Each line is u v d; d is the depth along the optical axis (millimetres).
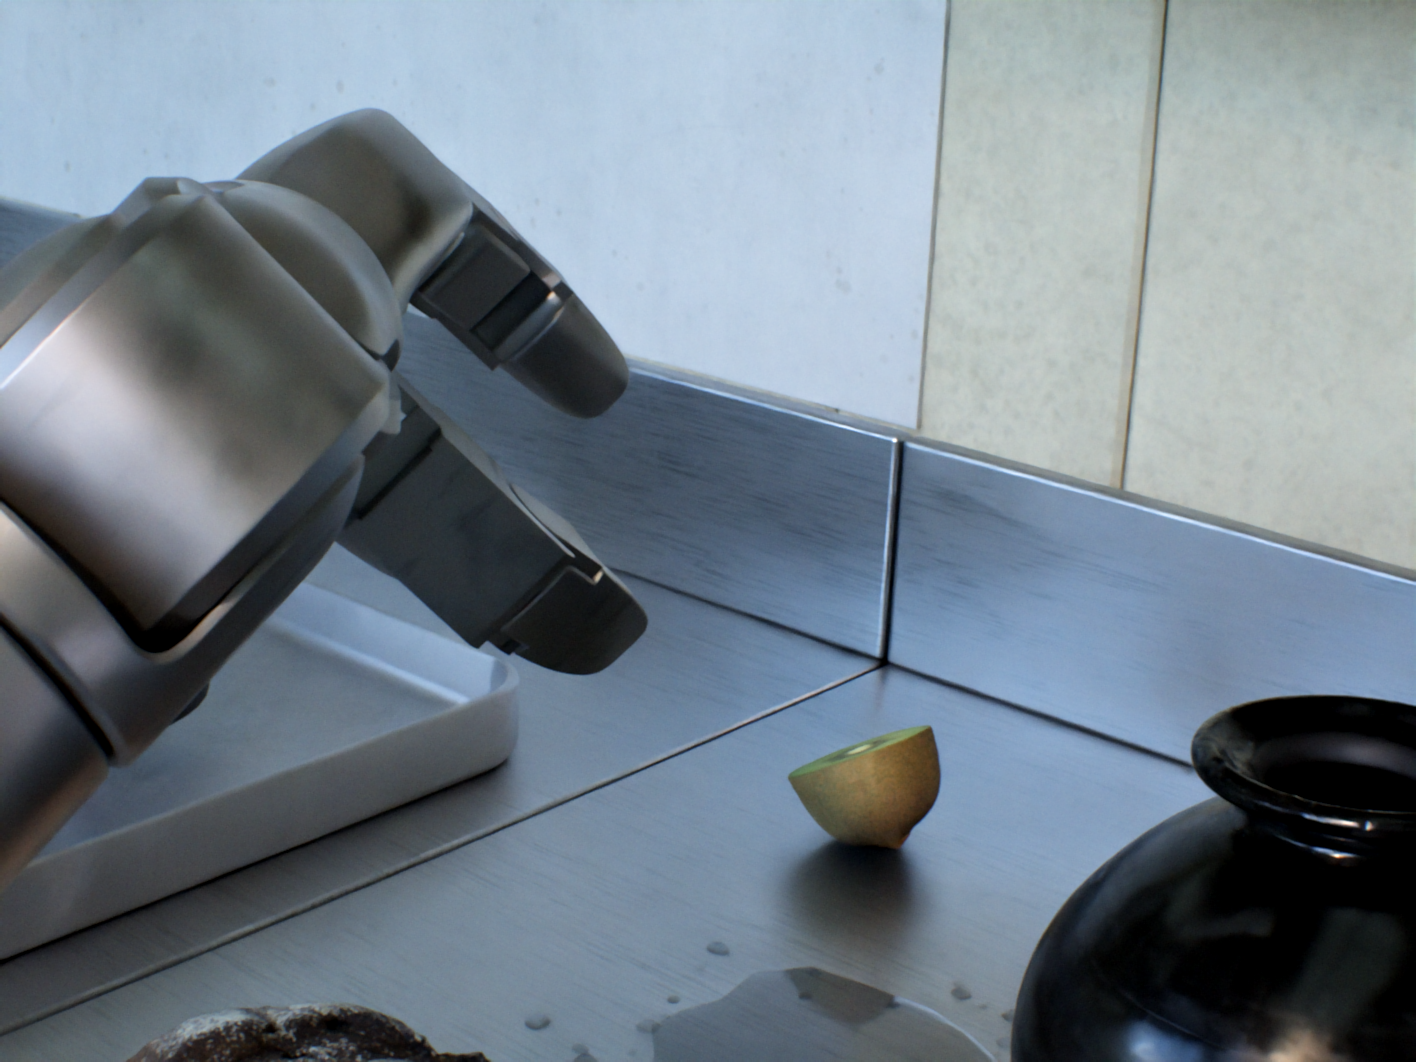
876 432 929
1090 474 882
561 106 1023
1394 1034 460
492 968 694
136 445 279
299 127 1149
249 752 822
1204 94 812
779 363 971
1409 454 788
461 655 865
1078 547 874
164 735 832
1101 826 809
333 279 340
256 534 284
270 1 1144
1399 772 518
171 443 280
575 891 746
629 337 1026
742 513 987
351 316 340
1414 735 521
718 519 997
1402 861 481
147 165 1244
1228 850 498
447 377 1095
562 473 1056
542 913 730
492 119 1054
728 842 786
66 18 1270
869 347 937
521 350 511
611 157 1009
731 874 763
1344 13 767
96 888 695
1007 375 898
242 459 283
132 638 290
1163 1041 476
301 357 292
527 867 761
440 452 413
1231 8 796
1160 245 839
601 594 449
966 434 918
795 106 934
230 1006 662
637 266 1013
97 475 280
